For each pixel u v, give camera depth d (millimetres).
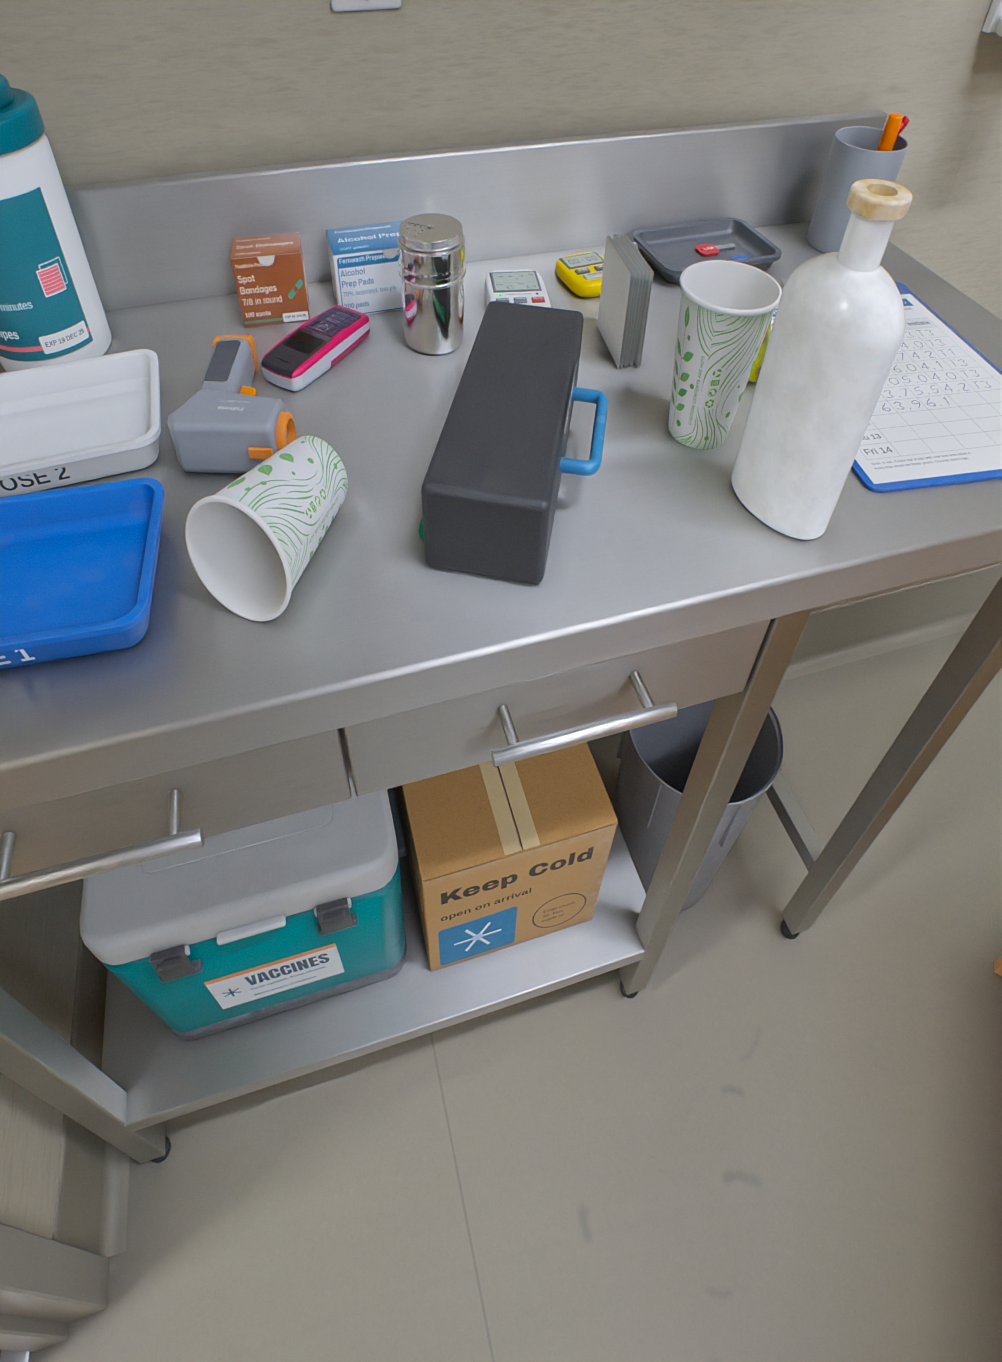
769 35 780
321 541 523
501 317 600
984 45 856
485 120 753
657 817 1092
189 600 486
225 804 544
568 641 479
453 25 692
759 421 513
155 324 721
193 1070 948
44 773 416
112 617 470
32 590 484
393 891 861
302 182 715
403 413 626
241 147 705
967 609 1723
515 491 458
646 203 831
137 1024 981
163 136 681
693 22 750
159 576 499
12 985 876
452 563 497
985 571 1632
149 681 443
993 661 772
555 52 732
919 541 532
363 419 619
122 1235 994
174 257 724
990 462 588
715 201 853
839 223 819
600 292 760
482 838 877
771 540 530
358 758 555
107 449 542
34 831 501
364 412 626
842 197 803
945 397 649
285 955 876
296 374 632
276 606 470
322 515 483
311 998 988
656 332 721
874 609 1598
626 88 773
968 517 550
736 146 818
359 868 800
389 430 610
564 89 756
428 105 729
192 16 632
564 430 508
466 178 757
